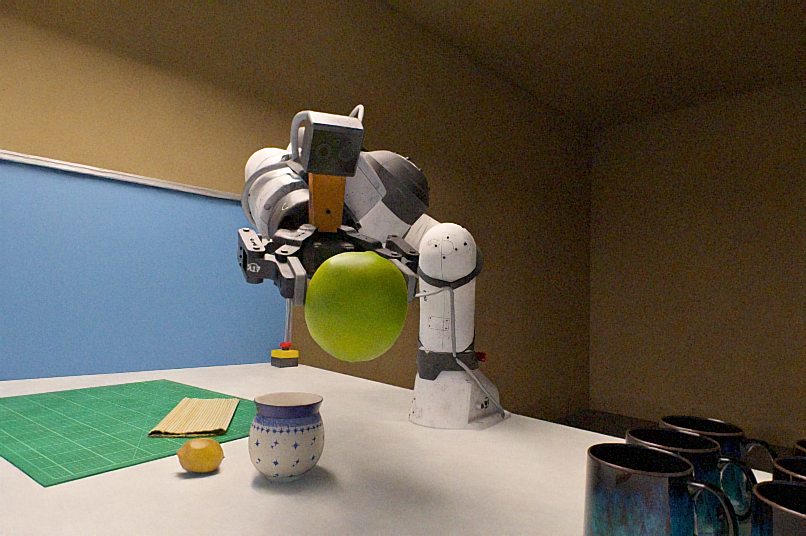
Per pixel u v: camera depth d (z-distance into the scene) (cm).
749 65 331.5
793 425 338.2
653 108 407.7
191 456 59.8
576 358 431.2
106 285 133.9
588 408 445.6
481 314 333.8
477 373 93.2
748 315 361.8
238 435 77.8
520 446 78.2
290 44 231.9
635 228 427.0
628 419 409.4
